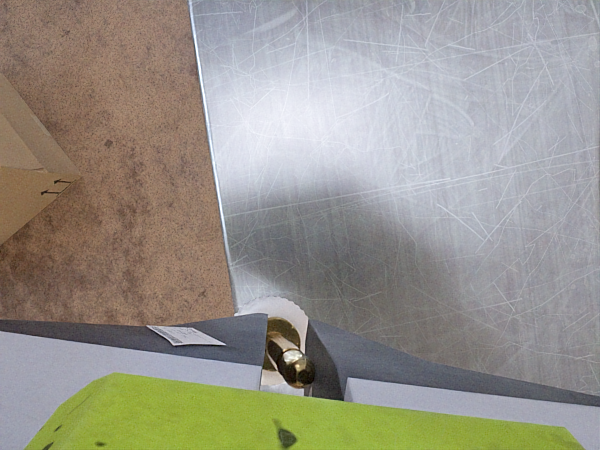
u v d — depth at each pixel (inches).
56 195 43.89
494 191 8.07
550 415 2.20
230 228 8.27
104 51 43.80
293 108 8.15
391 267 8.19
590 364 8.12
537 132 8.01
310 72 8.12
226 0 8.13
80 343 2.25
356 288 8.23
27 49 44.08
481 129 8.04
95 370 2.04
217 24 8.15
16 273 44.94
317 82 8.12
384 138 8.11
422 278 8.18
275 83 8.15
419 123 8.08
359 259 8.21
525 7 7.94
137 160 44.07
